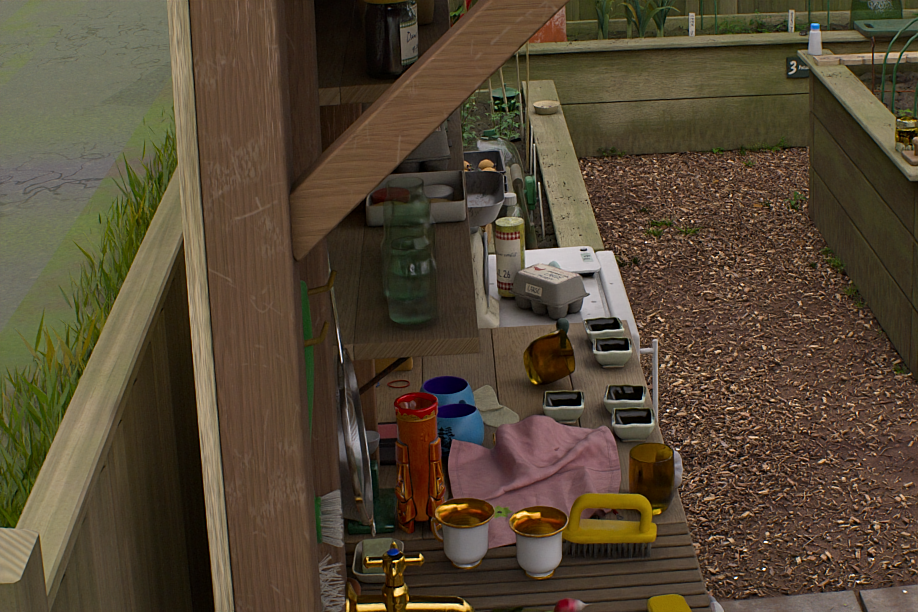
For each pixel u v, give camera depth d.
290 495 1.550
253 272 1.497
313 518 1.610
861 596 4.565
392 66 2.315
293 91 1.835
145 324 1.787
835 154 6.954
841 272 6.889
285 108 1.486
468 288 2.570
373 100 2.305
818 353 6.129
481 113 7.615
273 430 1.534
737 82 8.479
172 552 1.915
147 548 1.747
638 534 2.769
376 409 3.084
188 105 1.460
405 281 2.408
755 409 5.712
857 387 5.852
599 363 3.535
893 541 4.844
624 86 8.478
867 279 6.499
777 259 7.042
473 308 2.493
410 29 2.313
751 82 8.479
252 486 1.548
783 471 5.300
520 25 1.463
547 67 8.449
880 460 5.323
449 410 3.218
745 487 5.206
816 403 5.757
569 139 6.854
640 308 6.662
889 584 4.622
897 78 7.188
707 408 5.753
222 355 1.516
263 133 1.466
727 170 8.236
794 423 5.622
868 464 5.285
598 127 8.529
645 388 3.315
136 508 1.710
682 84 8.478
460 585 2.747
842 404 5.732
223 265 1.495
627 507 2.769
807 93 8.510
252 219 1.485
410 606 2.019
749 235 7.393
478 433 3.146
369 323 2.460
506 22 1.462
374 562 2.011
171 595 1.868
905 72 7.283
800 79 8.477
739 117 8.524
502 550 2.834
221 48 1.447
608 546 2.784
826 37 8.378
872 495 5.114
